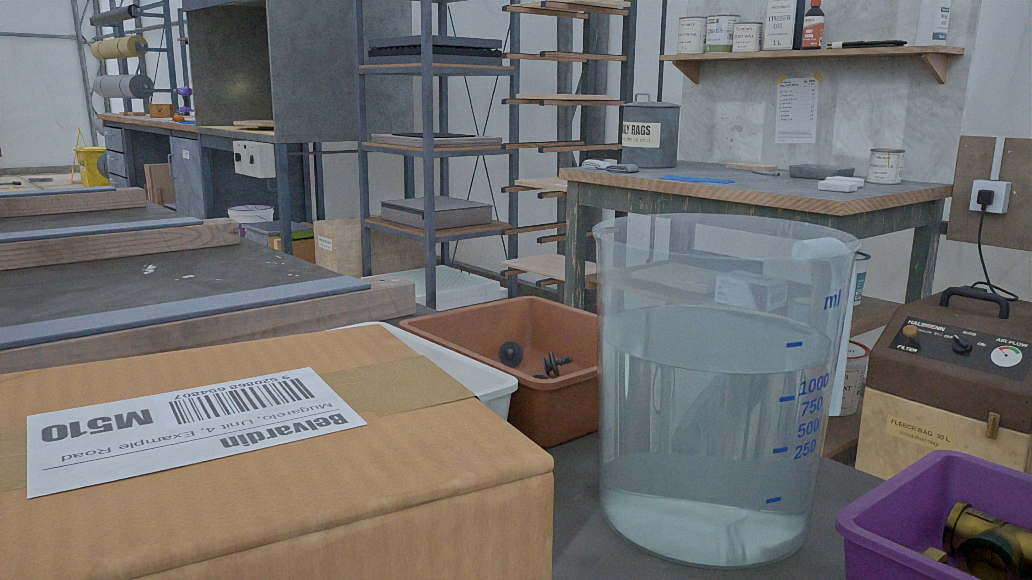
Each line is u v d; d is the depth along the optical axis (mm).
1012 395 1728
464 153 3532
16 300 755
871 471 2009
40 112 10252
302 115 3982
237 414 251
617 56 3040
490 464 217
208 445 228
